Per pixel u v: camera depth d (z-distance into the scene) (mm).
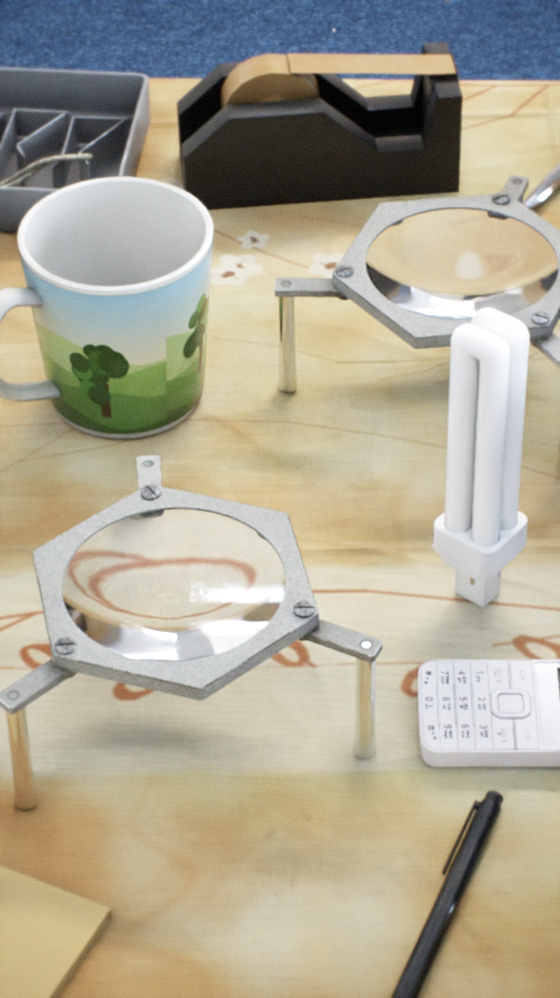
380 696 1089
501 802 1036
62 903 998
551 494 1187
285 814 1039
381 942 988
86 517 1179
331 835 1030
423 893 1007
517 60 2875
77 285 1151
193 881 1013
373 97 1393
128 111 1431
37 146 1392
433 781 1052
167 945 989
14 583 1146
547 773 1054
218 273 1322
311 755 1064
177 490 1084
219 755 1065
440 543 1109
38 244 1206
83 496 1191
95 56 2894
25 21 2955
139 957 984
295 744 1069
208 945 988
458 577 1129
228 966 981
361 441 1218
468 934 991
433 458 1208
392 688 1093
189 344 1195
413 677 1098
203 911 1001
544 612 1127
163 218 1222
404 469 1202
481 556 1095
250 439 1220
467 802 1043
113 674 1005
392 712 1082
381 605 1132
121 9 2973
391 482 1195
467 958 982
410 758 1062
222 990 972
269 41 2913
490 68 2863
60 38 2925
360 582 1143
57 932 987
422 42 2907
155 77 2858
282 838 1030
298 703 1087
